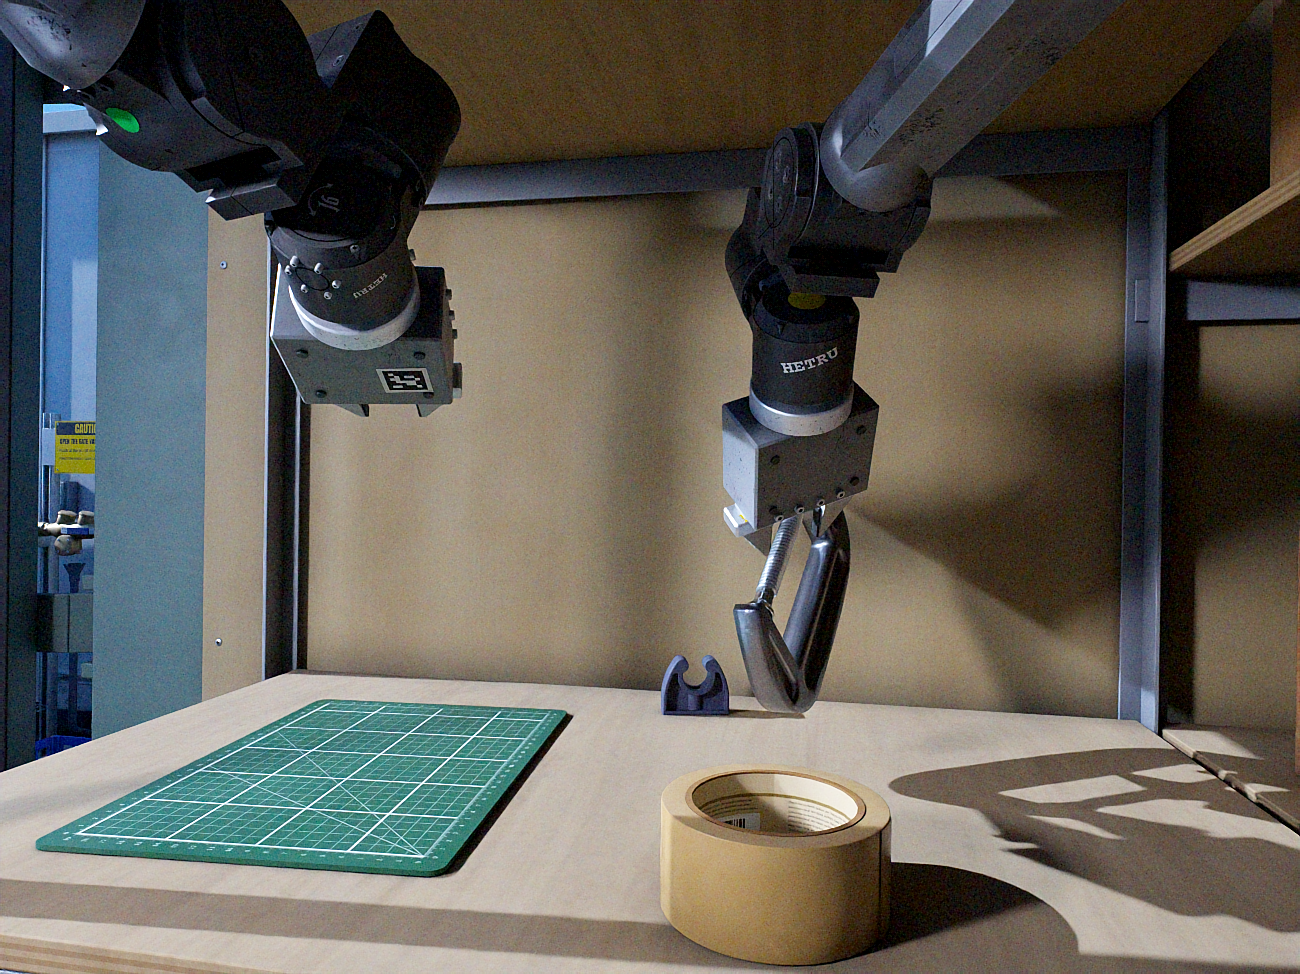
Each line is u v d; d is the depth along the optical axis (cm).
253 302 88.3
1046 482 73.8
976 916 37.9
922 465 75.7
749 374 78.6
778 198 42.0
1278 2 55.9
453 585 84.1
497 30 57.7
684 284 79.7
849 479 54.4
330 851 42.8
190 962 33.6
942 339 75.4
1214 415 71.3
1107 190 72.8
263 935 35.4
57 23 27.2
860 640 76.7
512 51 60.5
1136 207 71.4
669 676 70.6
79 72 28.6
